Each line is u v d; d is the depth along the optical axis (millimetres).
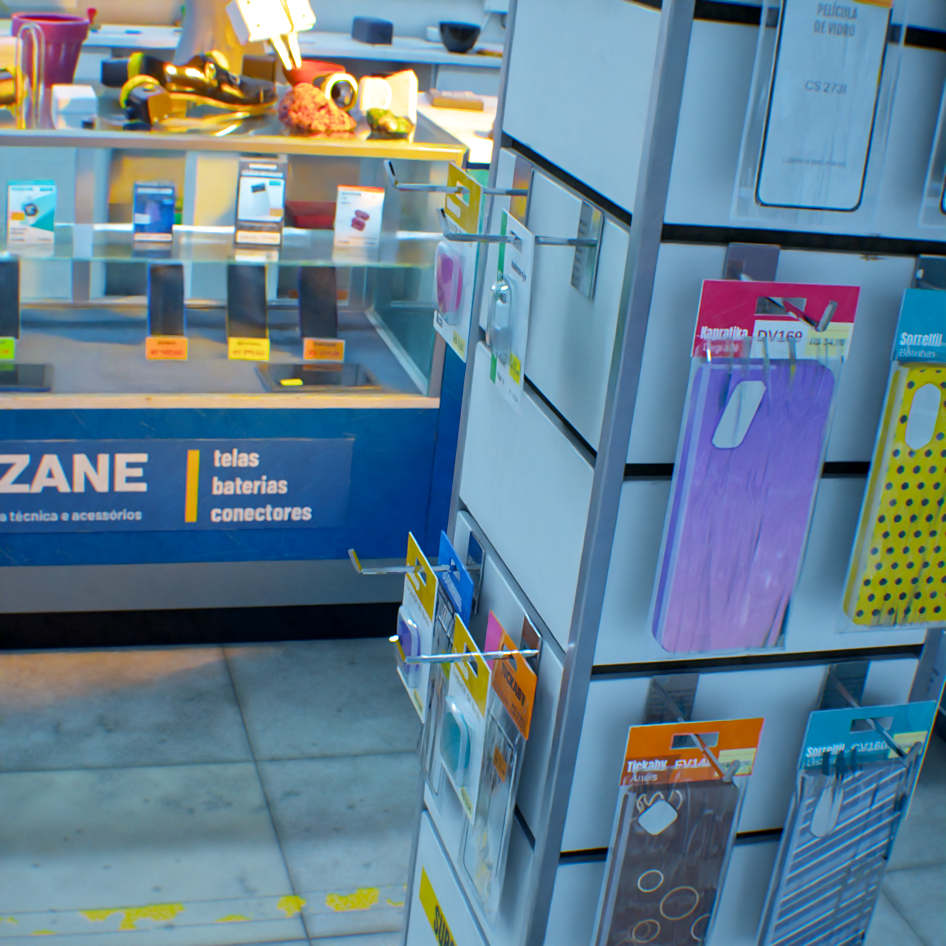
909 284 860
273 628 2807
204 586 2685
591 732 923
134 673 2653
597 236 850
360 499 2706
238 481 2624
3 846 2150
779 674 948
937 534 879
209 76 2528
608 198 843
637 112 800
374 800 2385
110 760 2395
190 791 2345
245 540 2674
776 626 871
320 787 2400
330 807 2353
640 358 827
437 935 1183
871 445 898
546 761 945
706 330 786
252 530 2670
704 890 942
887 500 859
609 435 842
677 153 786
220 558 2674
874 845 972
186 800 2322
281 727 2550
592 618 887
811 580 925
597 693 912
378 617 2861
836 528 915
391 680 2738
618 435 842
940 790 2576
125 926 2026
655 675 917
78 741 2432
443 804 1164
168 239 2553
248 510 2651
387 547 2761
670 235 813
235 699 2615
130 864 2155
